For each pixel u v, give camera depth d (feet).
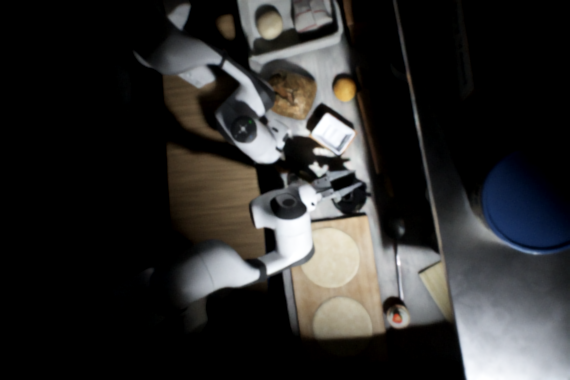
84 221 7.158
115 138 8.095
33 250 6.076
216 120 3.369
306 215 3.165
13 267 5.717
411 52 2.386
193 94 5.159
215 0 7.750
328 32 4.208
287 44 4.312
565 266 2.169
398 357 3.957
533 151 1.847
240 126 3.151
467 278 2.270
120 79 8.125
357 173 4.115
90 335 6.973
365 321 3.966
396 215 3.988
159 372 7.684
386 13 3.588
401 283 3.931
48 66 7.754
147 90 7.985
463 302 2.270
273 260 3.222
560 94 2.208
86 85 8.290
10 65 6.265
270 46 4.352
